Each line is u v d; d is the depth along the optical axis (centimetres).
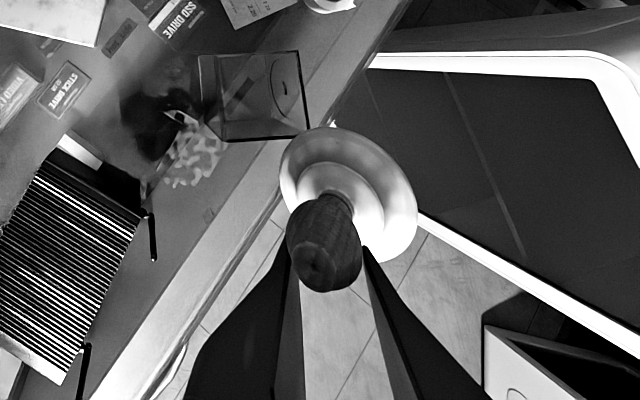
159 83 69.7
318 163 18.7
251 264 114.3
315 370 108.3
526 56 54.2
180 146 67.4
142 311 37.9
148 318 30.8
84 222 27.6
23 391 51.0
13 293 26.4
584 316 55.1
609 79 45.1
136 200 30.8
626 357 110.5
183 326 30.7
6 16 33.9
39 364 25.7
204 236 32.2
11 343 25.9
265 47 67.1
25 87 66.2
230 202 32.9
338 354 109.3
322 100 35.1
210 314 111.1
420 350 8.1
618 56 44.3
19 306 26.4
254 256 114.8
